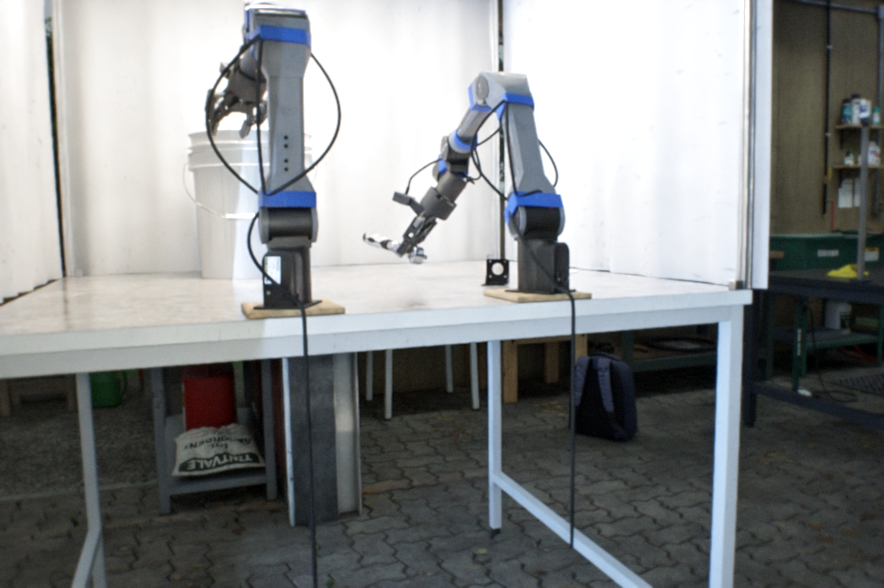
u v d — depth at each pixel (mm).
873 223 5561
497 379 2299
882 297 2770
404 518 2487
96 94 1869
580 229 1841
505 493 2702
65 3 1834
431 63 2186
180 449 2751
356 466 2535
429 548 2264
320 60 2073
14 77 1419
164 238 1955
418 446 3285
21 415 3887
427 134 2207
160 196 1945
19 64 1489
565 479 2834
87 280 1719
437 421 3689
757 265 1291
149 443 3377
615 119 1663
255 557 2203
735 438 1300
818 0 5177
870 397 3977
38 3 1692
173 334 937
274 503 2633
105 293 1381
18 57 1485
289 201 1024
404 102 2183
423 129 2203
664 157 1510
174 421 3384
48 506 2606
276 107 1000
